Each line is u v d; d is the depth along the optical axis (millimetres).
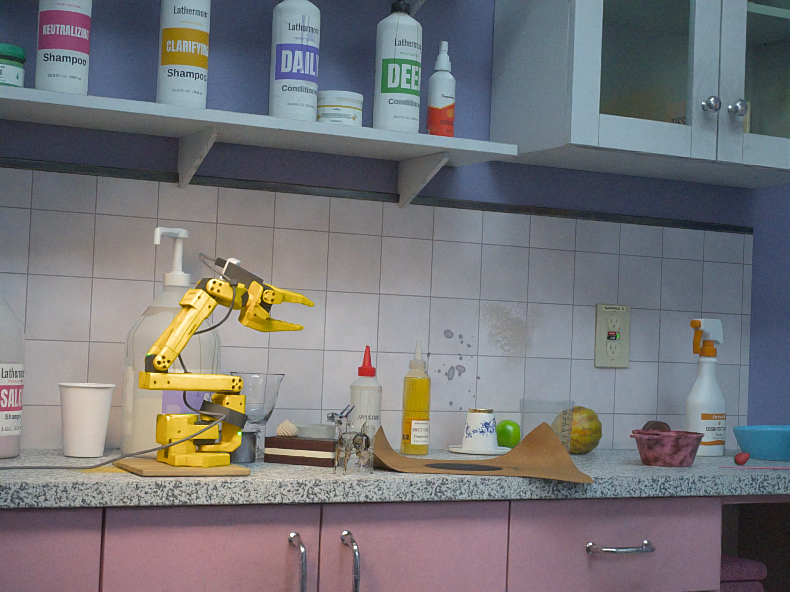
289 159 2549
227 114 2262
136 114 2205
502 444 2687
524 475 2181
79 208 2365
